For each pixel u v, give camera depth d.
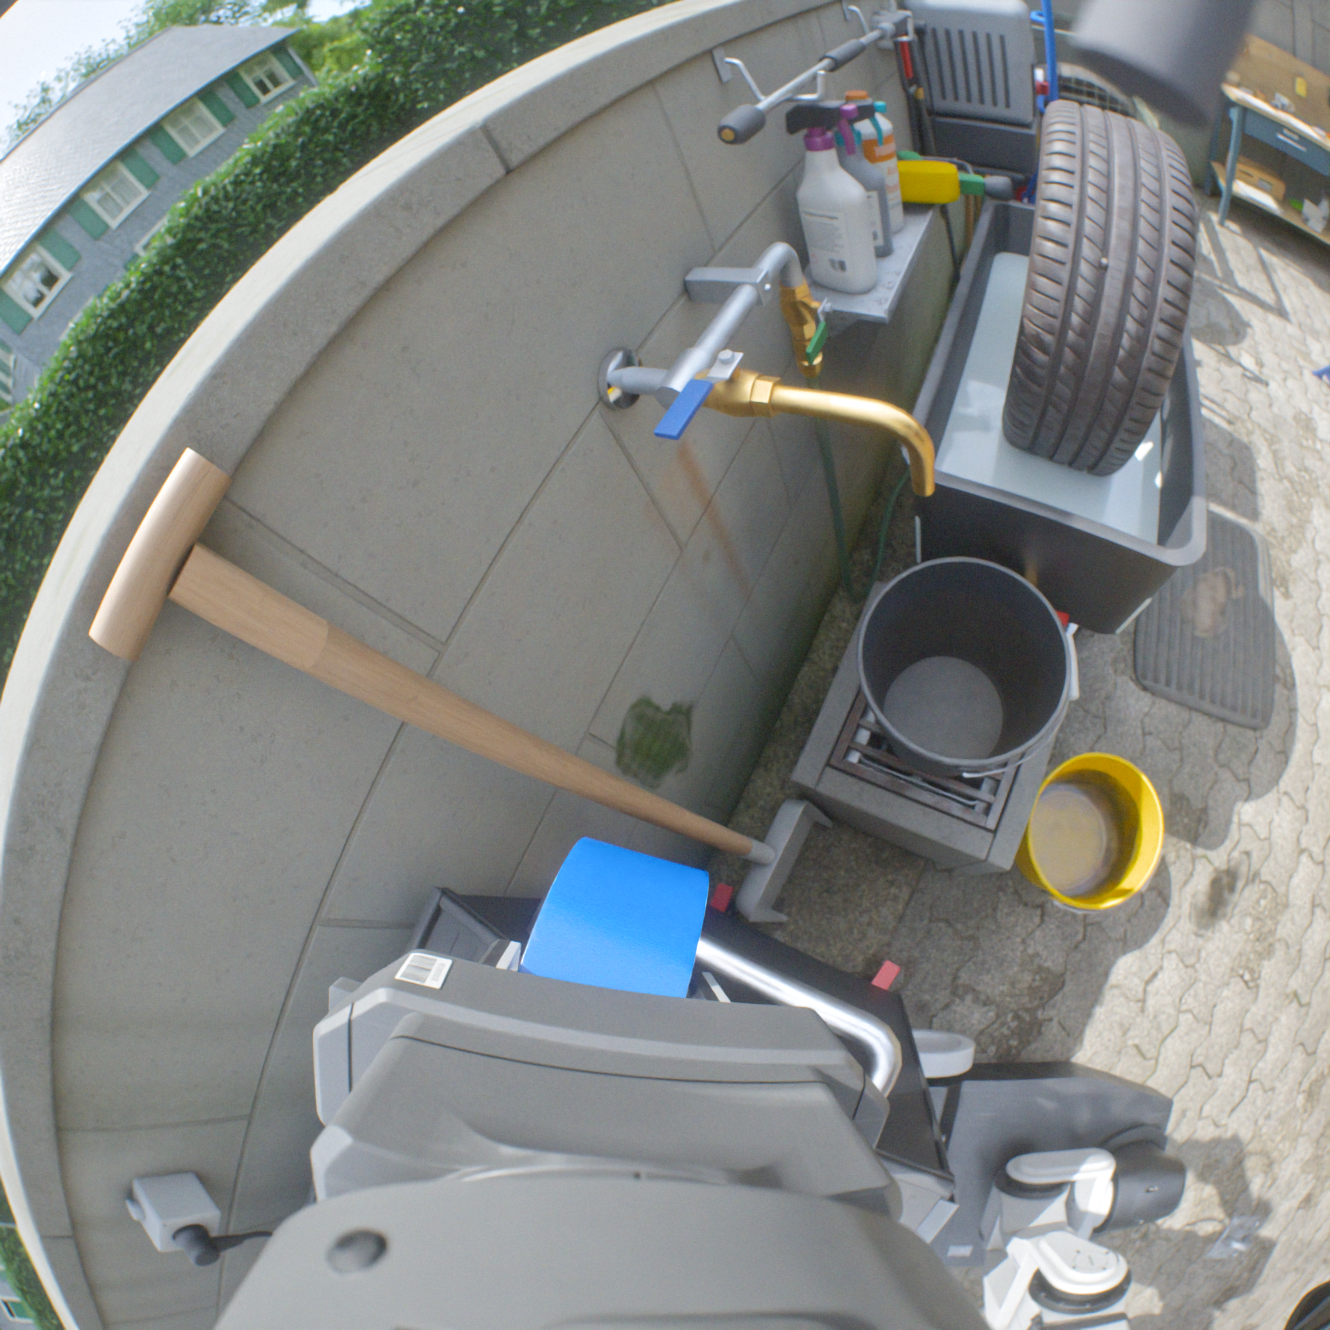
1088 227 0.408
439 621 0.416
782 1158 0.063
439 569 0.398
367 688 0.307
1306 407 1.064
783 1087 0.085
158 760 0.244
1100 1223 0.478
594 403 0.472
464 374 0.349
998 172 0.868
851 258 0.596
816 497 1.059
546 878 0.681
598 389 0.469
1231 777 0.927
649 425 0.550
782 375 0.761
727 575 0.832
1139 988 0.860
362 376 0.286
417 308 0.295
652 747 0.808
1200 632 1.055
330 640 0.281
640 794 0.581
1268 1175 0.468
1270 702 0.927
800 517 1.018
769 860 0.966
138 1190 0.190
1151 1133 0.599
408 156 0.259
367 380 0.290
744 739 1.174
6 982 0.133
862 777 0.898
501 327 0.357
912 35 0.479
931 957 1.053
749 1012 0.112
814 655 1.374
